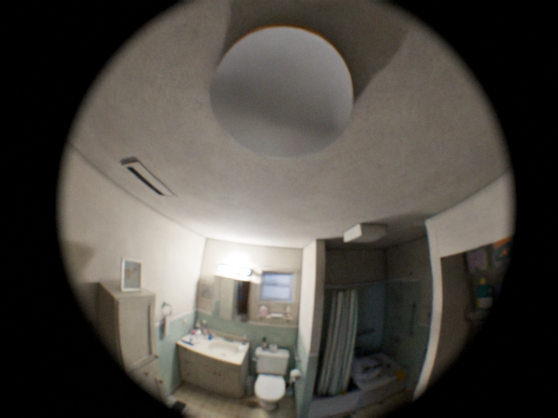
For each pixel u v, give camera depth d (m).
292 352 1.365
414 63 0.094
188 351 0.872
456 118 0.133
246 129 0.178
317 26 0.093
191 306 1.430
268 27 0.087
